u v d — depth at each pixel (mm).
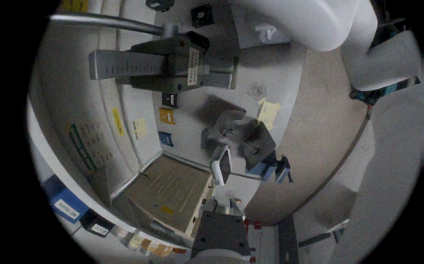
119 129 298
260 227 2254
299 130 1264
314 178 1470
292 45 292
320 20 62
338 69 889
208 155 532
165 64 117
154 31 118
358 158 898
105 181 193
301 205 1765
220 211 665
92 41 149
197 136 504
